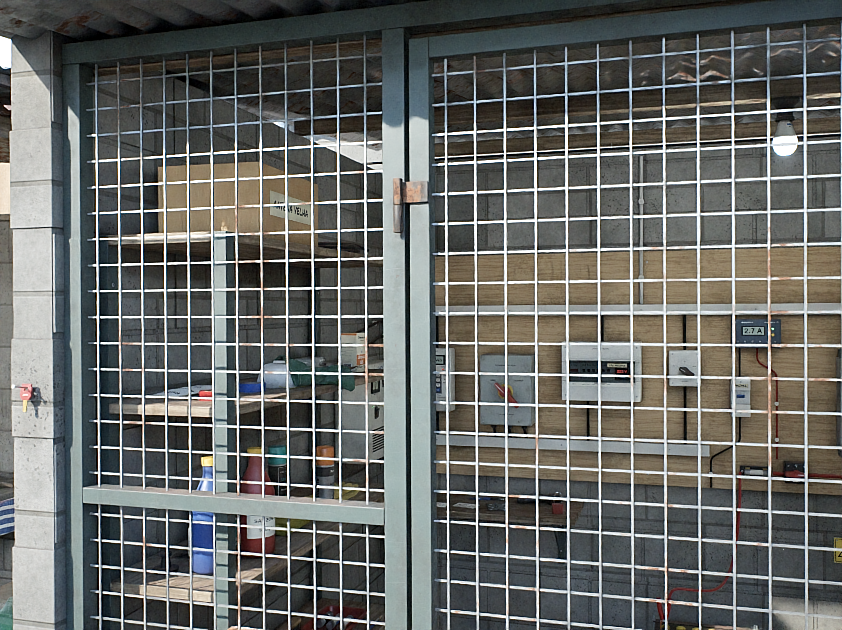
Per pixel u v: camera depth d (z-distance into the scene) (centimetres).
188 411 161.9
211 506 150.2
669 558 312.4
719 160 306.2
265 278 237.4
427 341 138.0
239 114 223.9
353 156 530.8
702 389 306.8
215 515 152.1
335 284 286.4
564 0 131.1
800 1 121.1
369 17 140.7
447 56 137.1
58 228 158.7
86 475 159.5
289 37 145.0
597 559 320.2
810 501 298.1
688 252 307.9
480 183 332.6
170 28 156.7
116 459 169.3
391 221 139.8
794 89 214.2
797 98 213.5
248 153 228.6
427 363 138.1
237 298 150.2
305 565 262.1
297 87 212.4
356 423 281.9
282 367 199.2
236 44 148.1
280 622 245.5
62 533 158.9
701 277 306.7
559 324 322.1
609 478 316.9
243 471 225.4
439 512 307.4
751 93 217.2
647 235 314.0
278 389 195.0
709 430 306.2
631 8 130.9
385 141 140.0
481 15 135.0
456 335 334.2
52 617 156.9
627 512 316.7
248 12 144.1
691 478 308.2
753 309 299.2
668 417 310.4
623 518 317.2
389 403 140.1
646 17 127.4
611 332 316.3
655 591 313.9
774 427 299.7
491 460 330.3
